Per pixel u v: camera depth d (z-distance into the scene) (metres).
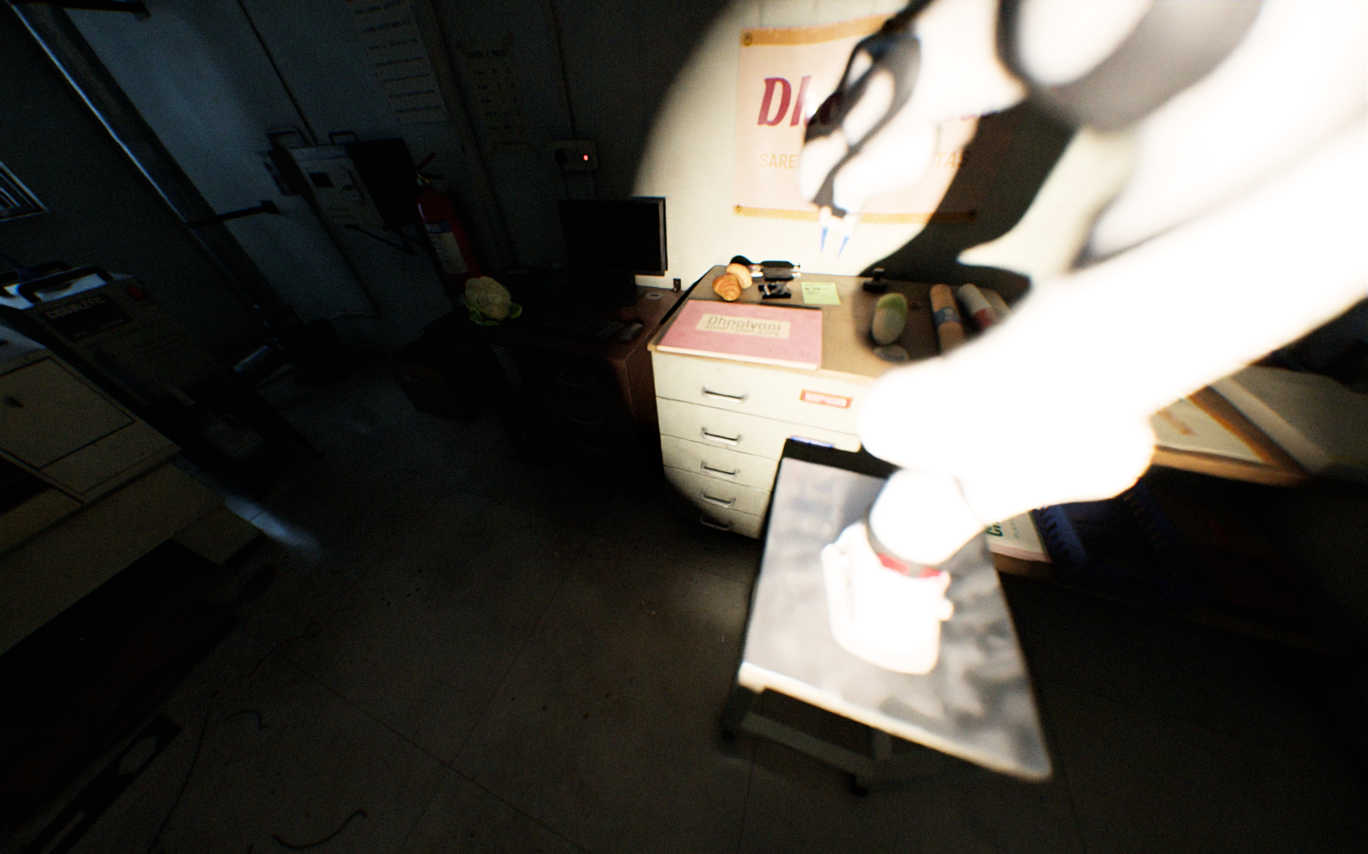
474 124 1.323
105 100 1.415
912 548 0.472
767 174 1.114
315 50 1.334
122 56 1.656
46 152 1.927
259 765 0.974
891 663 0.503
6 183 1.924
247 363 2.135
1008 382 0.280
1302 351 0.934
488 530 1.531
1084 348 0.225
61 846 0.844
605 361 1.100
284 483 1.779
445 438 1.983
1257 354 0.922
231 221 2.223
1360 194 0.127
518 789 0.930
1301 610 0.944
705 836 0.856
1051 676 1.059
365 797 0.924
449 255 1.481
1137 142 0.814
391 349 2.550
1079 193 0.906
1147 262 0.183
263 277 2.016
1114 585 0.997
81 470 0.981
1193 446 0.688
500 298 1.264
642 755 0.974
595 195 1.341
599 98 1.138
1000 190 0.957
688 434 1.098
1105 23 0.147
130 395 1.293
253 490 1.682
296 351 2.261
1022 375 0.268
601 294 1.465
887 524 0.489
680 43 0.986
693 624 1.221
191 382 1.434
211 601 1.334
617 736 1.007
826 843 0.837
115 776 0.952
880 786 0.786
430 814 0.898
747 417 0.971
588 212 1.232
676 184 1.228
